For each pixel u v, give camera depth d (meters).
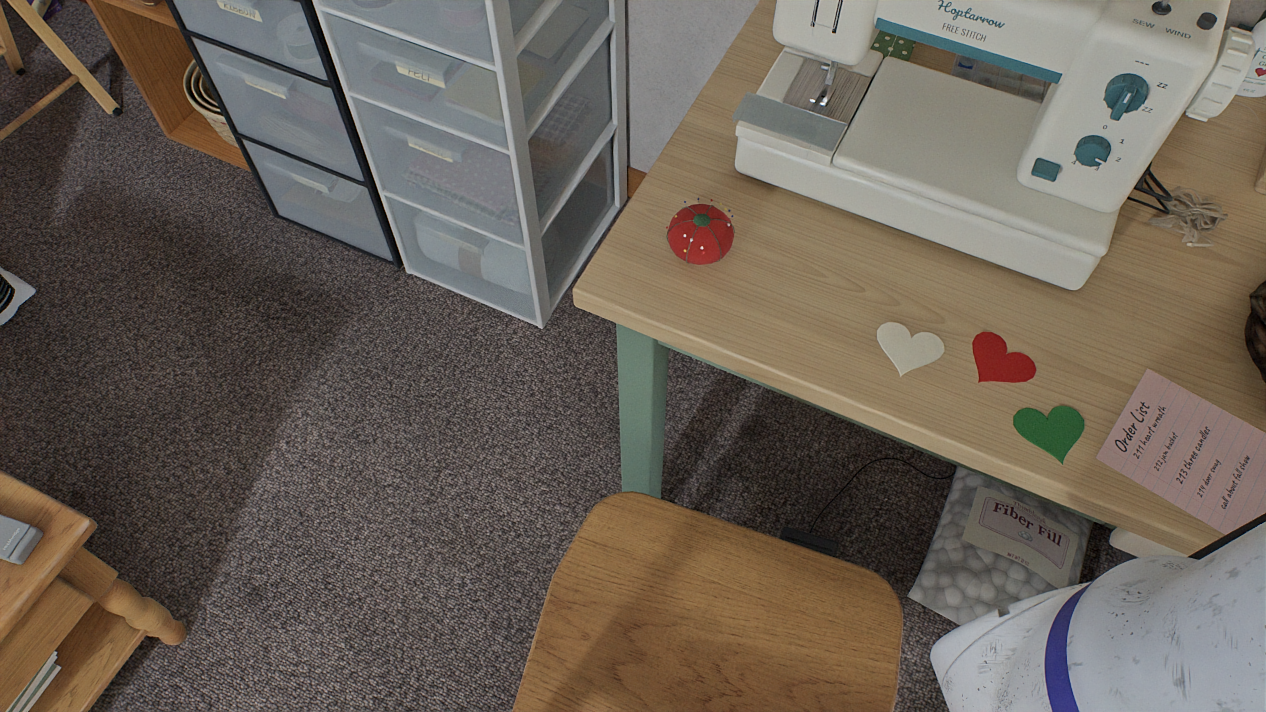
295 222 2.000
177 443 1.739
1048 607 0.601
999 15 0.820
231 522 1.658
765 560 1.158
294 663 1.531
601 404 1.786
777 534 1.652
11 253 1.969
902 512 1.674
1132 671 0.503
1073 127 0.868
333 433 1.751
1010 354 0.947
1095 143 0.857
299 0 1.394
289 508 1.673
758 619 1.120
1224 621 0.444
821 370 0.939
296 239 1.992
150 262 1.958
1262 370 0.913
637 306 0.978
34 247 1.977
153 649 1.542
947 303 0.982
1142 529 0.869
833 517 1.669
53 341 1.855
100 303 1.903
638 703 1.069
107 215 2.024
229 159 2.091
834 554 1.560
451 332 1.870
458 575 1.610
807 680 1.083
